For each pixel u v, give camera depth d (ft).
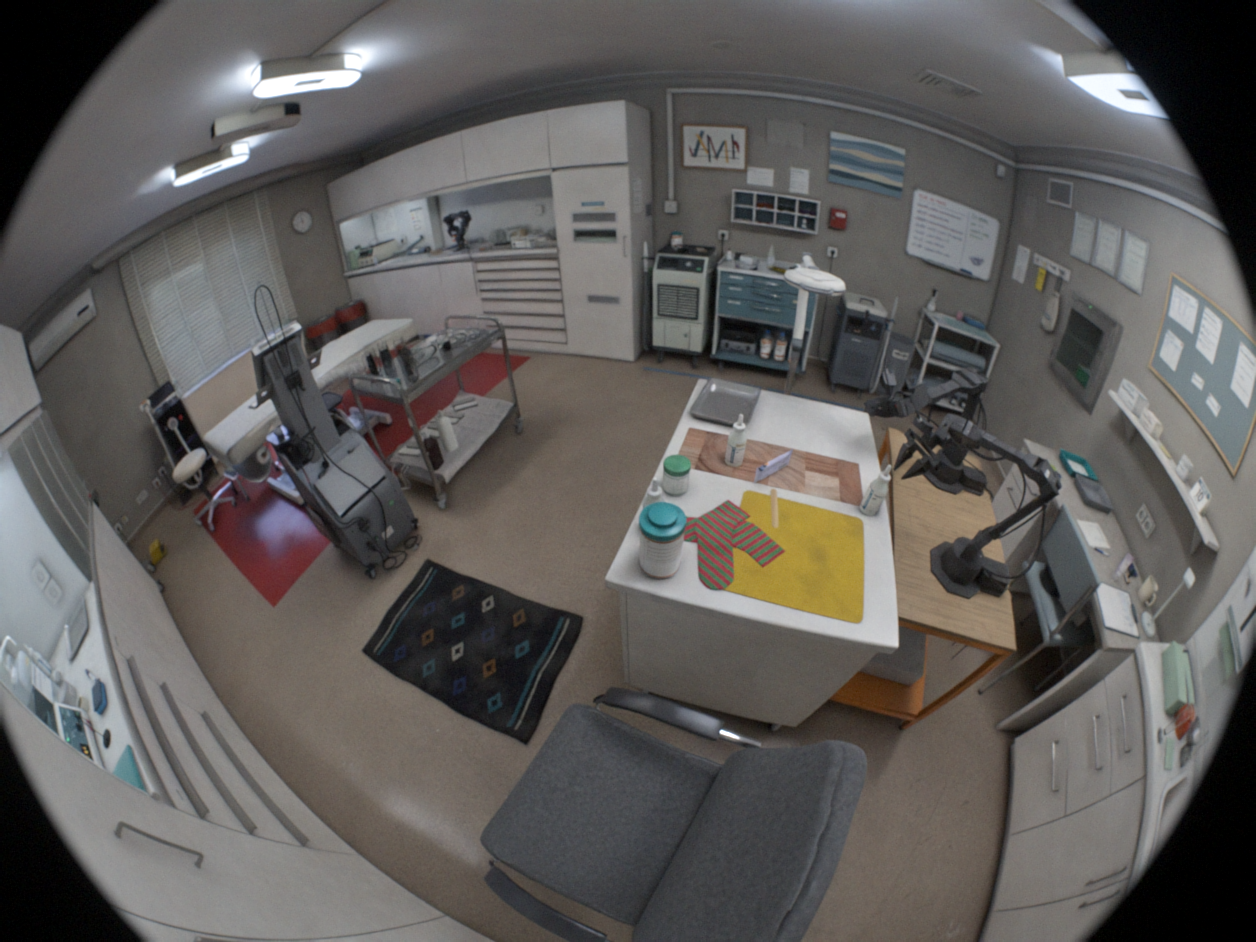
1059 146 2.519
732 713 4.177
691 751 4.146
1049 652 3.905
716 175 8.892
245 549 6.575
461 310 12.382
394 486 6.190
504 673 4.992
